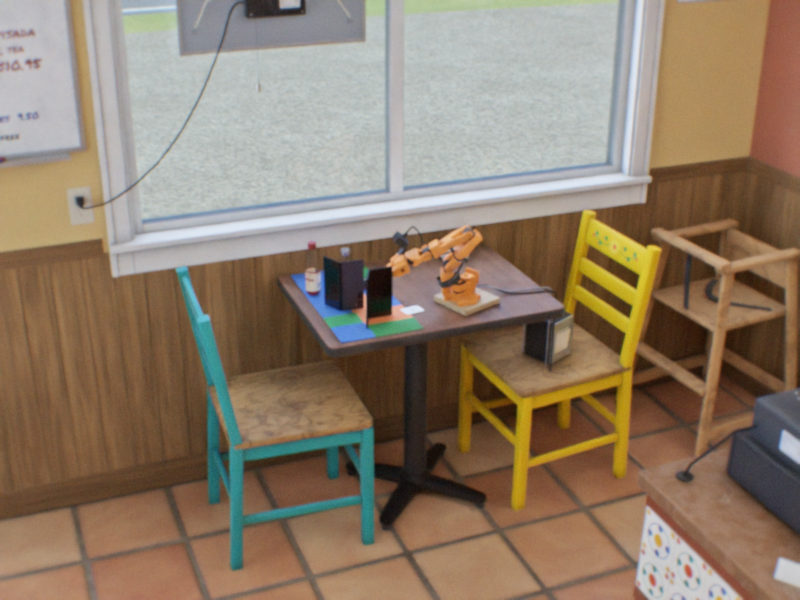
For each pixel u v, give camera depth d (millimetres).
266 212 3400
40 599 3060
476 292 3236
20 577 3149
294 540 3346
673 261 4064
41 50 2887
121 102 3085
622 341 4127
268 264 3422
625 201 3850
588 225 3630
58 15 2868
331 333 3015
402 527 3406
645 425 3985
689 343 4270
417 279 3369
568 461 3760
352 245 3510
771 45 3787
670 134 3823
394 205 3510
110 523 3406
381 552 3288
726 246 3963
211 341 2862
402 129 3465
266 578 3169
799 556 1832
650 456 3788
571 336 3504
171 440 3544
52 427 3360
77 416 3378
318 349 3620
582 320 4009
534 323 3460
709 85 3803
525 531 3387
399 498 3453
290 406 3216
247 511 3478
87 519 3424
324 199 3481
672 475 2068
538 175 3734
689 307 3775
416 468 3521
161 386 3450
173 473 3594
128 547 3296
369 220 3486
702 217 4032
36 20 2851
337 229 3454
